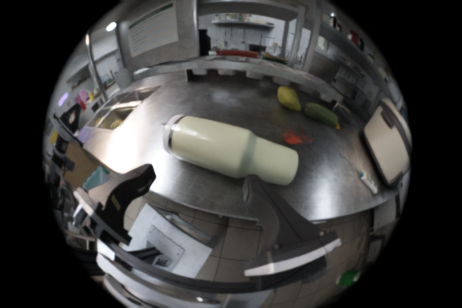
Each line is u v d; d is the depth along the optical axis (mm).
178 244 396
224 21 1081
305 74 368
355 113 414
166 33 309
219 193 155
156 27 259
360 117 406
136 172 76
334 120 240
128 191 68
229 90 344
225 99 305
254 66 301
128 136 219
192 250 386
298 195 152
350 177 162
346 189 147
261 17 979
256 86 379
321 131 248
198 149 129
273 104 303
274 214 58
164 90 365
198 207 143
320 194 149
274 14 265
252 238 779
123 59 389
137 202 887
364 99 355
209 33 1449
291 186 161
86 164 668
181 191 154
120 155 185
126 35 228
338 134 250
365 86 970
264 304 295
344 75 1198
